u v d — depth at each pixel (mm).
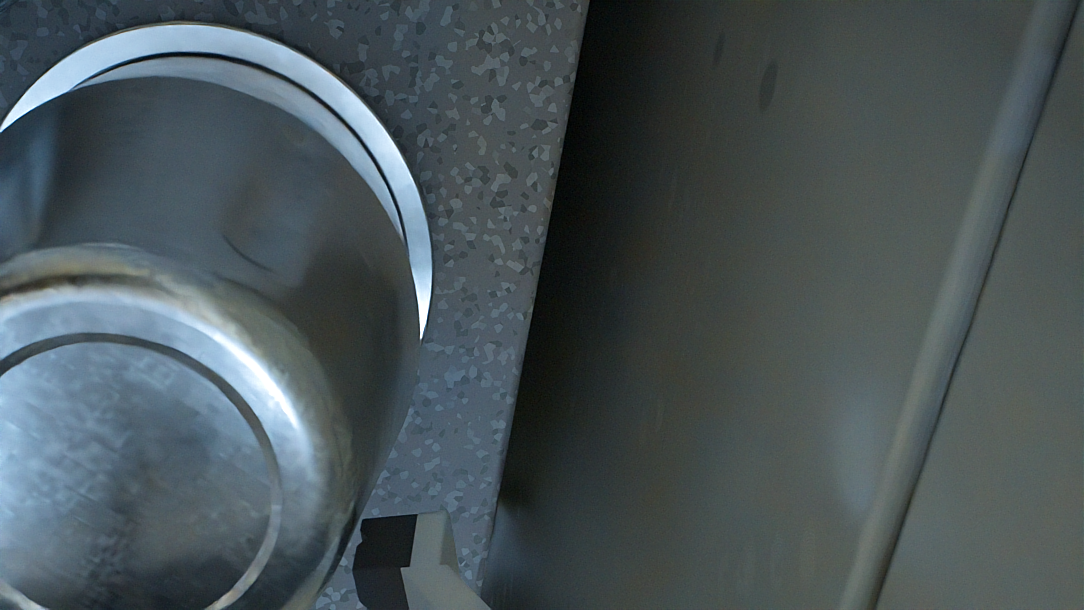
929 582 183
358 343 210
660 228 343
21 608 194
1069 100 162
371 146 316
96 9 302
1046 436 159
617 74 413
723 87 302
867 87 222
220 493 190
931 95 198
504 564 524
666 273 333
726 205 290
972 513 174
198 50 302
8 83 307
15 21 302
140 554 193
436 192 330
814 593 221
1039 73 173
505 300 345
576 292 440
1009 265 171
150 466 187
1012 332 169
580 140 461
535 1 313
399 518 214
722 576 268
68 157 207
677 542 300
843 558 211
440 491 368
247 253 198
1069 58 163
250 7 306
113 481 187
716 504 276
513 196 333
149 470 187
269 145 235
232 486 190
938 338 190
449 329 347
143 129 218
